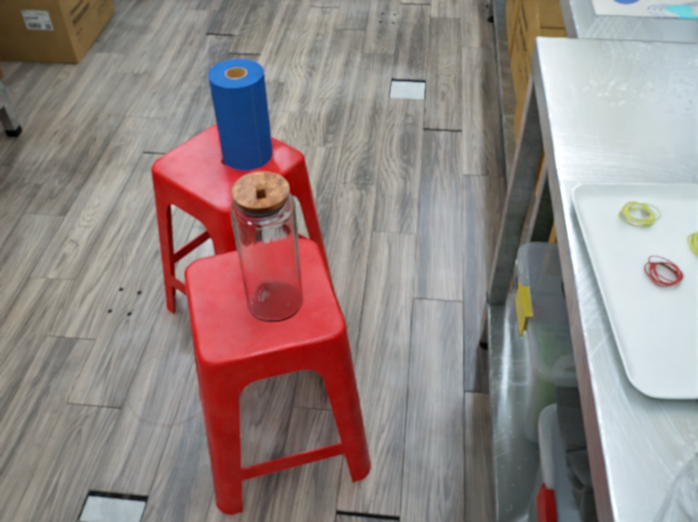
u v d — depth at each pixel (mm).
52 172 2191
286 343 1141
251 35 2809
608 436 624
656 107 994
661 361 677
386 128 2341
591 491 926
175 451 1501
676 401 649
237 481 1332
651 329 705
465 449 1497
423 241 1953
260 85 1353
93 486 1446
